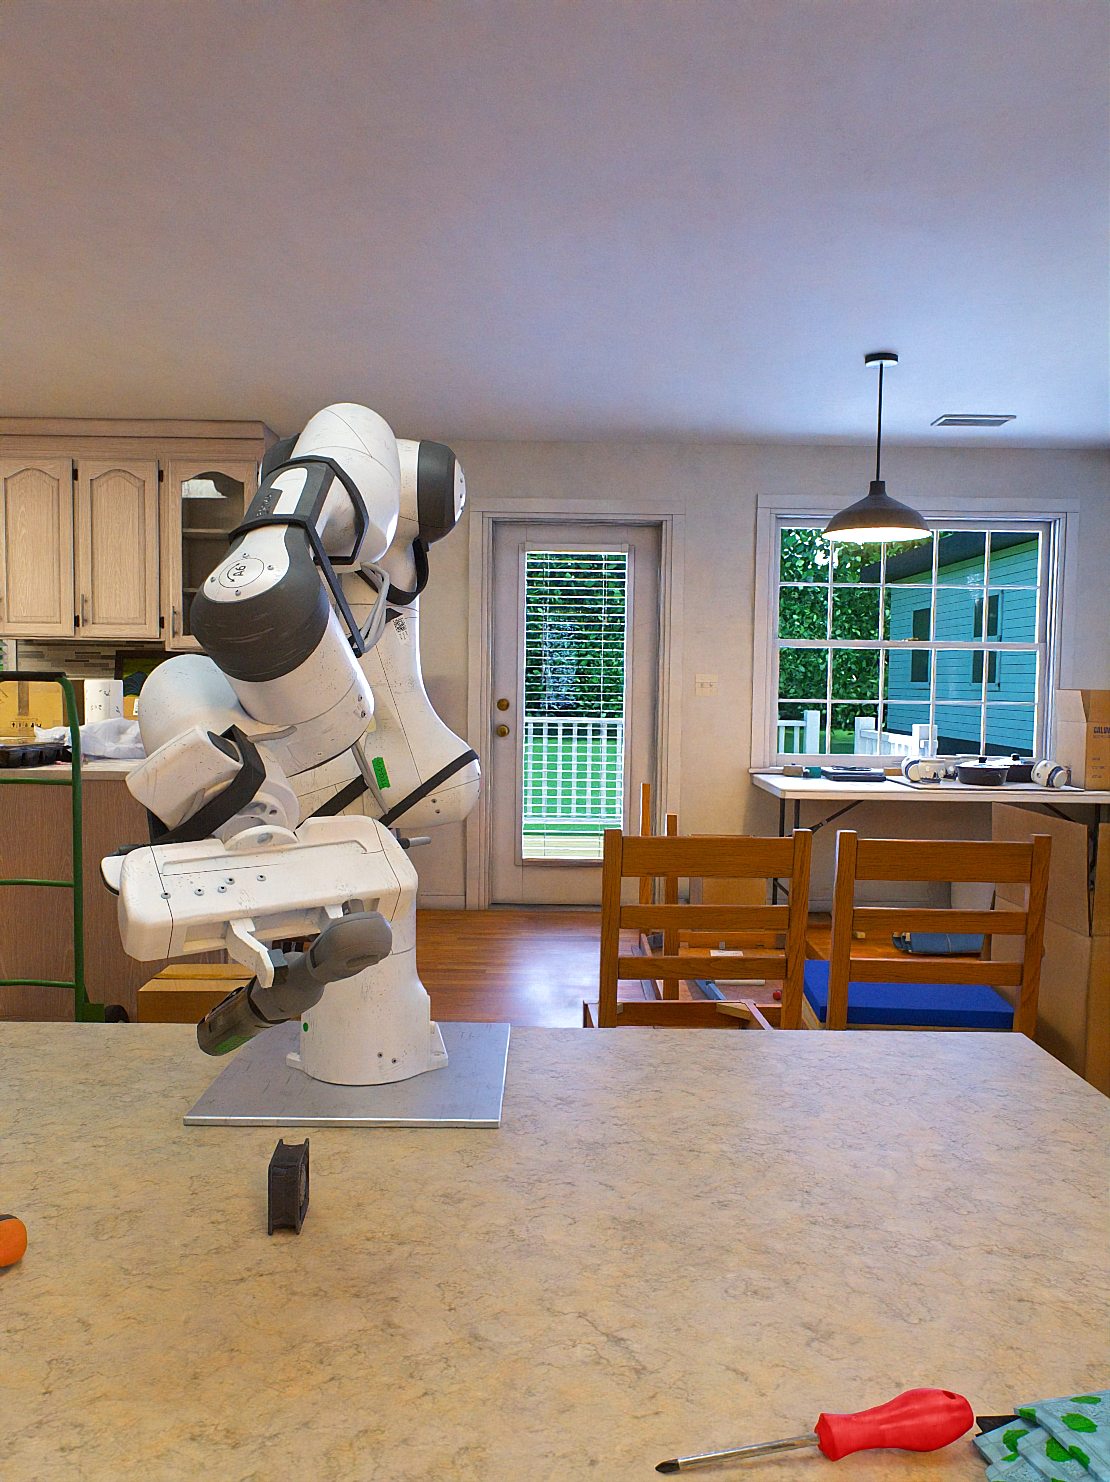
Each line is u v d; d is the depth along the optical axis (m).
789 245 3.119
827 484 5.748
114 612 5.437
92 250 3.231
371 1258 0.886
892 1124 1.170
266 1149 1.086
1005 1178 1.046
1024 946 2.291
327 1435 0.679
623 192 2.795
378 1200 0.984
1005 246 3.105
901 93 2.309
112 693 4.599
